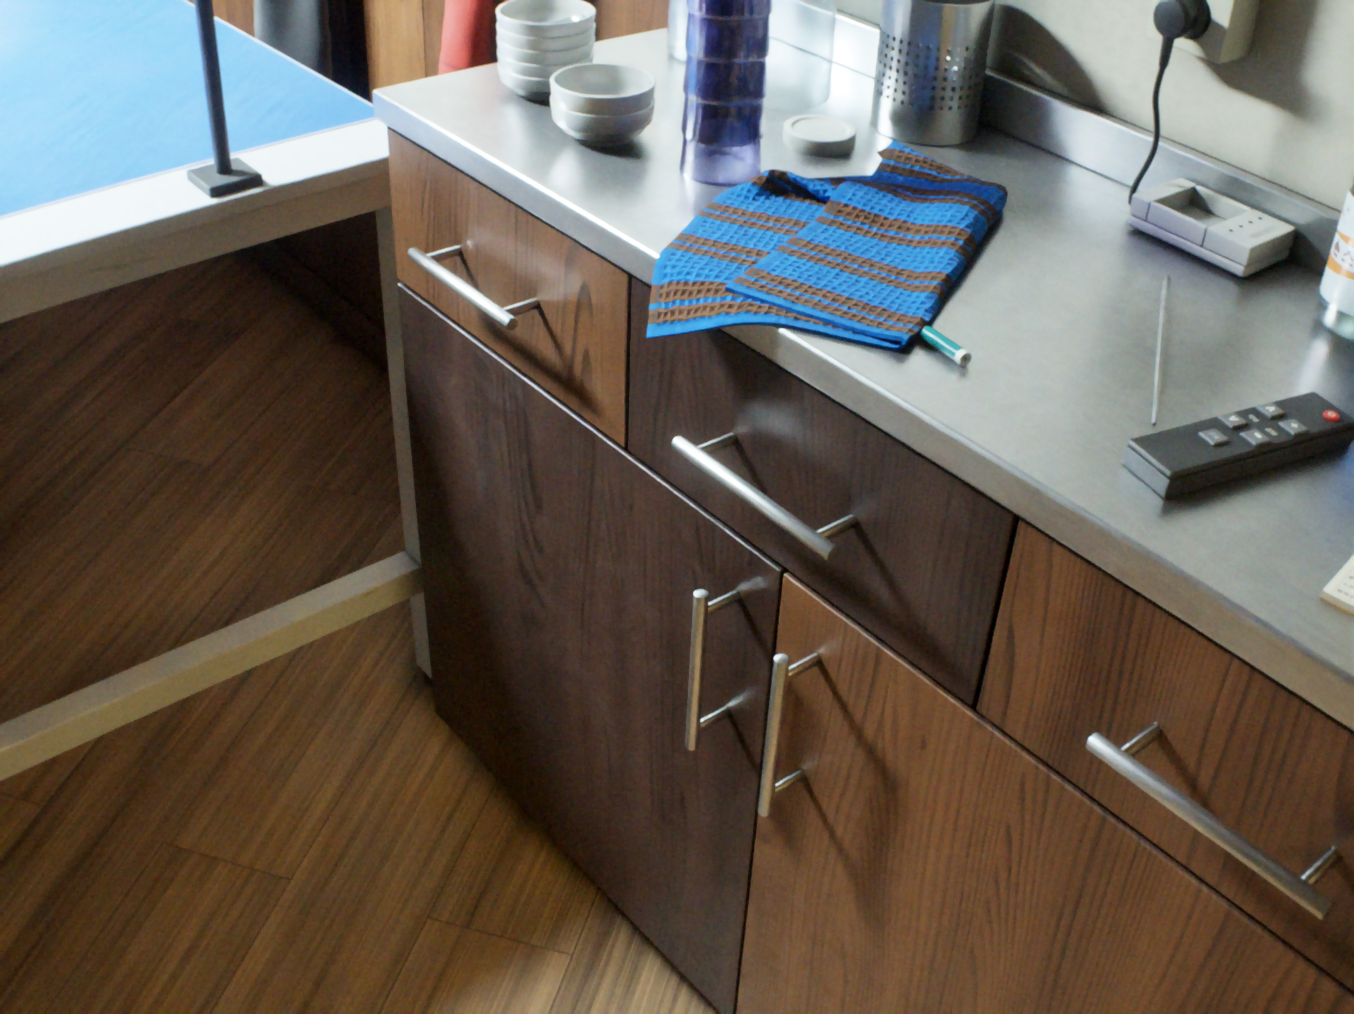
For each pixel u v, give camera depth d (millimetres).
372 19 2212
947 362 941
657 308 1033
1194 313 1022
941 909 1069
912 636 982
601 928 1641
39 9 1891
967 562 911
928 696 991
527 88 1286
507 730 1615
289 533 2221
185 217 1356
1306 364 970
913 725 1016
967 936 1054
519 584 1450
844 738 1090
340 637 2030
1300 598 753
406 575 1809
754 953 1336
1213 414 906
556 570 1373
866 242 1072
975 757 973
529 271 1214
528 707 1544
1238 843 753
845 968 1213
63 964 1541
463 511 1496
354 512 2275
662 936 1487
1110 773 874
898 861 1092
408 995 1548
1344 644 723
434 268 1259
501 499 1413
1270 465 855
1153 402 910
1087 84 1224
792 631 1095
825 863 1177
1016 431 876
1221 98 1125
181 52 1737
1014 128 1287
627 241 1073
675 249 1050
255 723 1879
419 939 1612
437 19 2054
